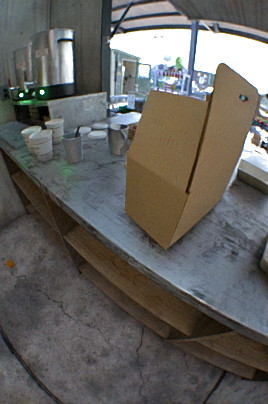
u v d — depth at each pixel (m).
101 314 0.905
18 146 0.607
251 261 0.258
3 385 0.362
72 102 0.711
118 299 0.890
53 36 0.453
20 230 1.365
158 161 0.218
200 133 0.165
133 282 0.628
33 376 0.499
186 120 0.174
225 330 0.276
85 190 0.406
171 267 0.260
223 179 0.292
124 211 0.357
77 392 0.478
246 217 0.351
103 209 0.359
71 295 0.985
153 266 0.261
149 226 0.296
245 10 0.425
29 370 0.526
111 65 5.295
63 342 0.729
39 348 0.663
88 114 0.828
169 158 0.204
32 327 0.763
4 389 0.339
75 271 1.129
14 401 0.292
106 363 0.656
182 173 0.194
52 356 0.642
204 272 0.250
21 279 1.014
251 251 0.276
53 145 0.623
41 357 0.619
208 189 0.249
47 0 0.535
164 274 0.250
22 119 1.051
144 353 0.713
